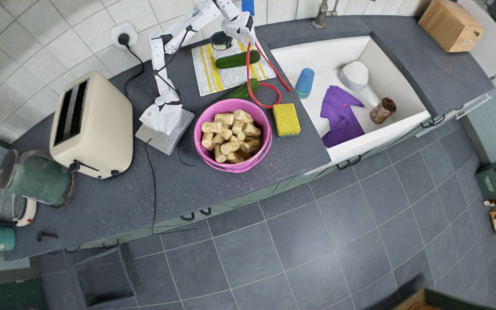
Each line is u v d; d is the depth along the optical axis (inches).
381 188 52.37
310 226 50.18
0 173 10.63
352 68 29.50
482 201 47.24
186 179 18.86
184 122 20.15
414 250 45.28
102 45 18.91
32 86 17.16
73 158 13.13
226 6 11.24
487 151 48.42
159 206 18.05
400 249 45.93
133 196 18.44
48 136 21.80
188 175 18.98
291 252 48.19
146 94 22.64
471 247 42.37
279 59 27.49
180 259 48.31
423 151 55.48
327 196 52.57
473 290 36.54
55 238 16.56
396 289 41.97
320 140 19.67
